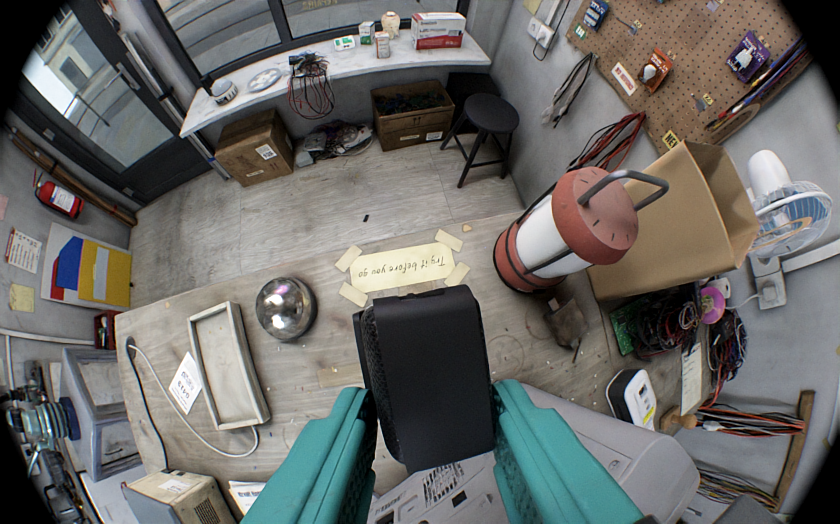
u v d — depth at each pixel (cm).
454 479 22.1
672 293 30.0
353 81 117.3
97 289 78.0
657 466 7.8
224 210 131.1
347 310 31.4
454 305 6.8
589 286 34.6
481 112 105.3
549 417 5.6
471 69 125.6
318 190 138.0
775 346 18.4
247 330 29.5
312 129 143.5
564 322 29.9
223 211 130.9
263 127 106.5
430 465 6.1
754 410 20.7
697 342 33.8
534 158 120.1
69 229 53.7
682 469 7.1
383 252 33.4
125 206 111.5
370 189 140.1
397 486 25.3
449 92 133.0
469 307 6.9
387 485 26.0
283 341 29.7
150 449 21.1
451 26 81.8
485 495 15.3
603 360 31.9
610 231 16.4
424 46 90.7
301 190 137.3
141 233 121.6
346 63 87.2
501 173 144.2
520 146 128.9
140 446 20.6
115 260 98.5
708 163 21.1
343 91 122.2
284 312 26.2
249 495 21.4
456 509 15.7
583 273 35.0
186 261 121.1
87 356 36.1
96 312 76.2
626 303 34.4
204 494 18.1
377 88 127.3
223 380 26.0
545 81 89.0
